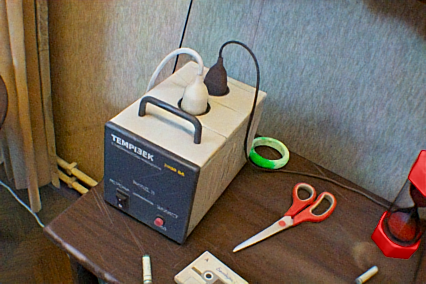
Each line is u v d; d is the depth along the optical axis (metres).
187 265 0.580
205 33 0.842
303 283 0.585
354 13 0.668
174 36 0.885
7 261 1.191
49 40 1.106
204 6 0.812
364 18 0.663
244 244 0.615
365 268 0.619
